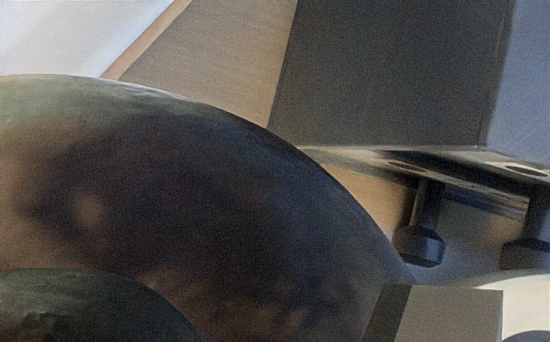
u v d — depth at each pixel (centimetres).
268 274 8.7
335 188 10.0
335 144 38.0
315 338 8.5
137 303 8.1
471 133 31.8
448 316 7.3
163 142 9.3
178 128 9.5
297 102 41.0
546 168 31.7
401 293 7.7
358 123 37.1
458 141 32.2
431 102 33.9
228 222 8.9
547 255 35.4
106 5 37.4
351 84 38.2
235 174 9.2
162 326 8.0
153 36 38.1
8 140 9.3
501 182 37.8
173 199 8.9
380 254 9.6
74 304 7.9
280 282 8.7
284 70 42.6
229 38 42.5
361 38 38.4
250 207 9.0
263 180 9.3
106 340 7.6
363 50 38.1
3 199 8.9
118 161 9.1
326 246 9.1
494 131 31.2
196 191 9.0
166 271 8.5
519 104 31.4
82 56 36.3
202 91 42.1
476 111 31.9
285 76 42.4
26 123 9.5
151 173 9.0
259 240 8.8
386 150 36.8
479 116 31.7
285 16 43.1
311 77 40.7
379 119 36.1
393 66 36.2
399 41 36.3
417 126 34.2
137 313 8.0
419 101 34.5
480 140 31.3
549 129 31.6
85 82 10.2
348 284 9.0
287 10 43.1
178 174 9.1
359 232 9.6
